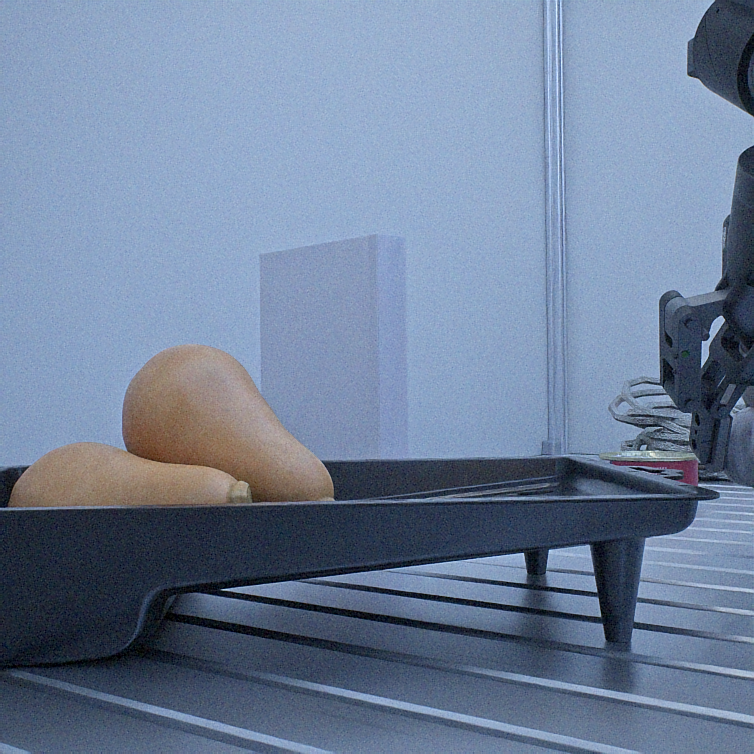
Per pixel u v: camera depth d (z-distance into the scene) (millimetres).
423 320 1143
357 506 344
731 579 497
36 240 756
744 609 432
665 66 1289
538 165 1354
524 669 346
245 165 927
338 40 1032
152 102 843
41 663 355
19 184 745
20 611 350
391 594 482
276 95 960
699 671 349
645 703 313
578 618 425
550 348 1364
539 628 403
